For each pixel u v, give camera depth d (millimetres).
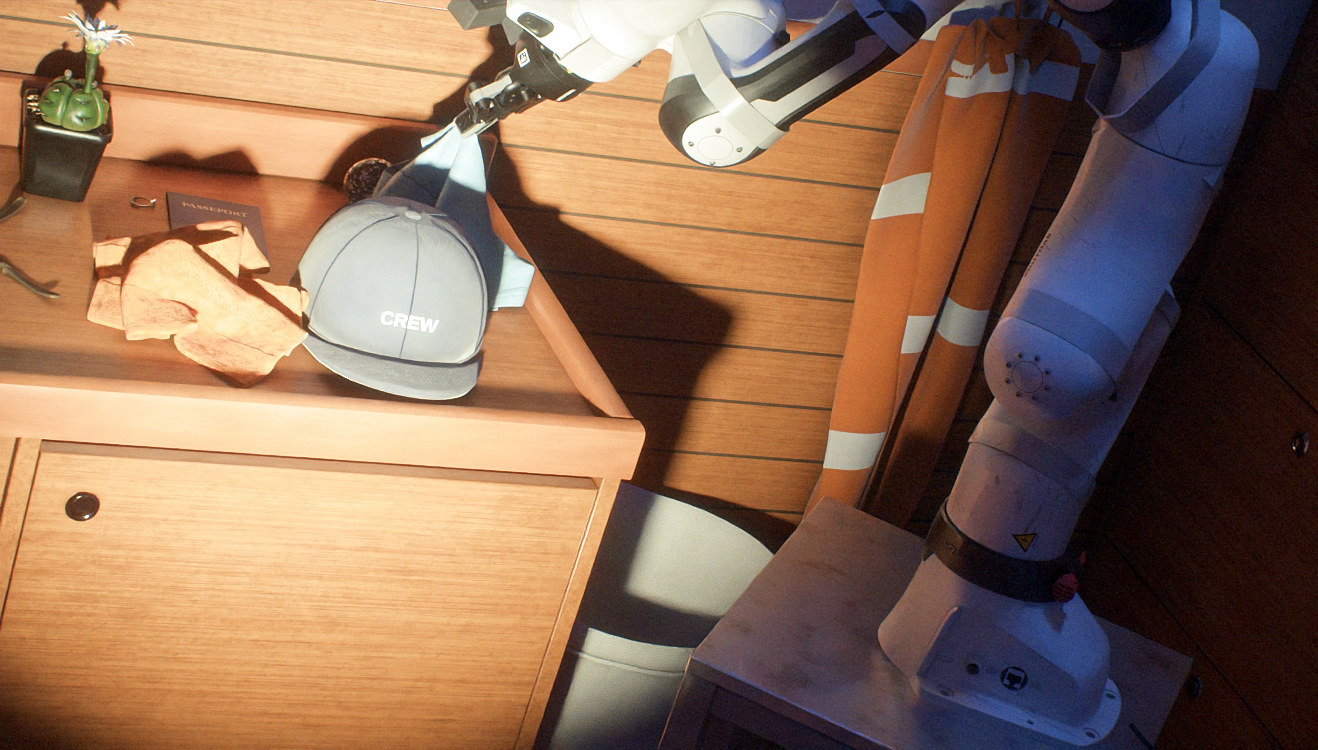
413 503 2581
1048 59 3109
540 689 2737
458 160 2789
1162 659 2781
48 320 2519
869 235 3164
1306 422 3191
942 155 3129
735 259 3162
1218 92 2381
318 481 2536
